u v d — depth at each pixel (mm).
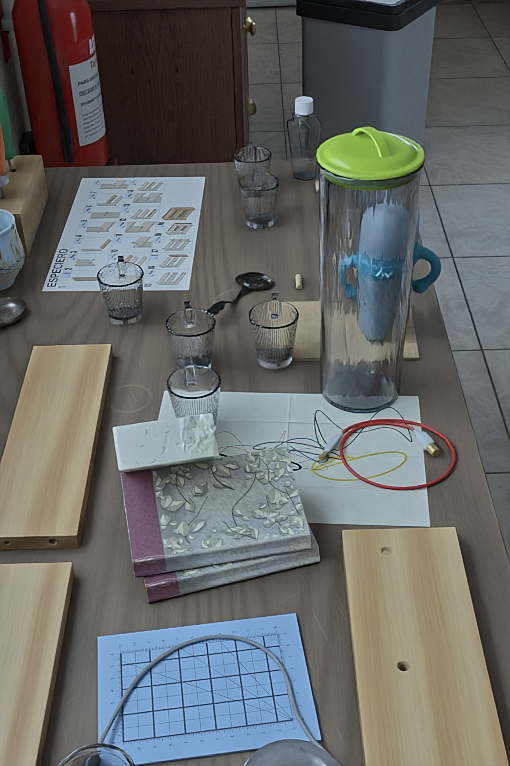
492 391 2414
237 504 988
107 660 898
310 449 1117
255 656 897
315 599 950
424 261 1425
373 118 3171
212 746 828
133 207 1573
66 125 1945
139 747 829
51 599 935
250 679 878
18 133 2037
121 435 927
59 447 1103
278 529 967
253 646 906
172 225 1524
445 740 810
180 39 2181
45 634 903
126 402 1191
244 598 953
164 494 996
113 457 1115
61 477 1065
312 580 968
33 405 1162
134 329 1310
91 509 1052
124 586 968
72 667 896
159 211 1560
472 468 1086
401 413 1162
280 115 3731
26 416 1147
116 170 1678
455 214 3104
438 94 3849
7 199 1454
